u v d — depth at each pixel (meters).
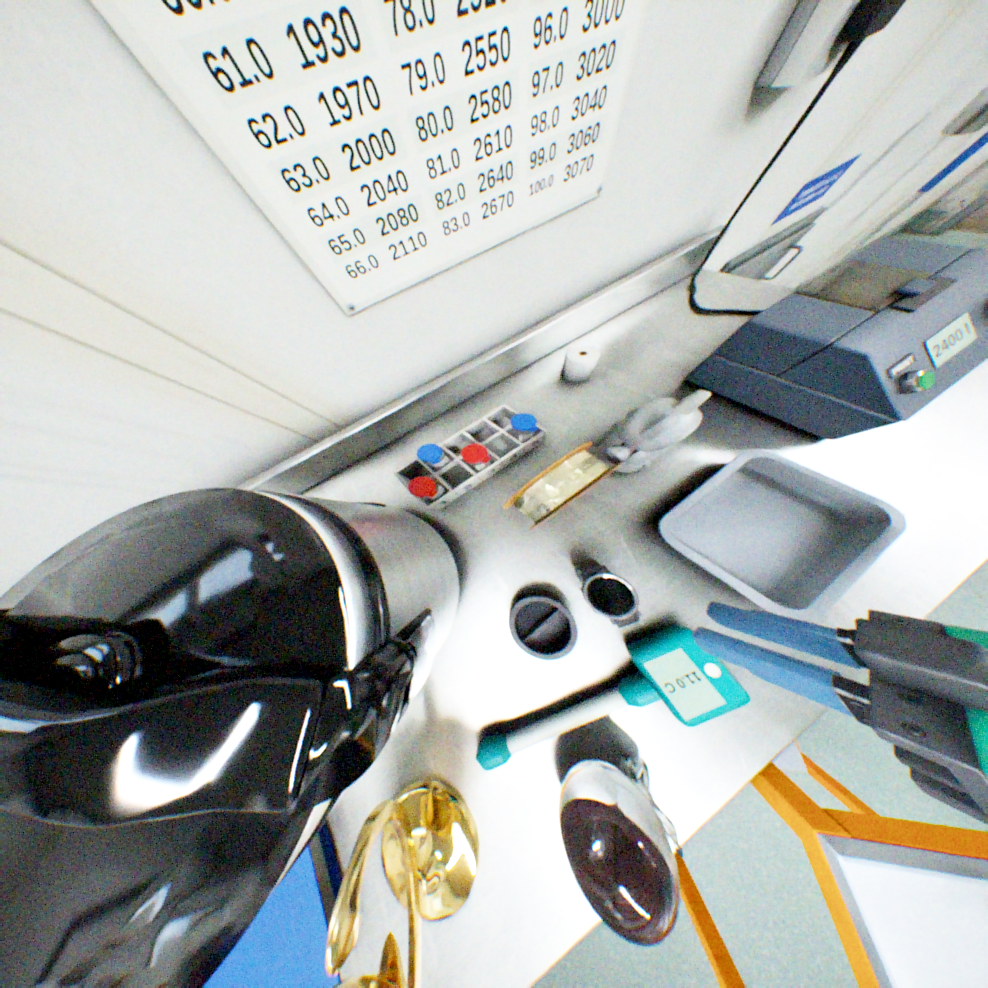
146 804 0.077
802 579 0.248
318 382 0.295
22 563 0.282
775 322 0.268
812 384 0.279
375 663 0.110
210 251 0.170
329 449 0.357
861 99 0.401
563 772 0.220
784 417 0.326
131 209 0.142
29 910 0.081
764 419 0.343
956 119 0.541
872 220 1.087
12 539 0.255
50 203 0.129
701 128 0.292
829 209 0.714
